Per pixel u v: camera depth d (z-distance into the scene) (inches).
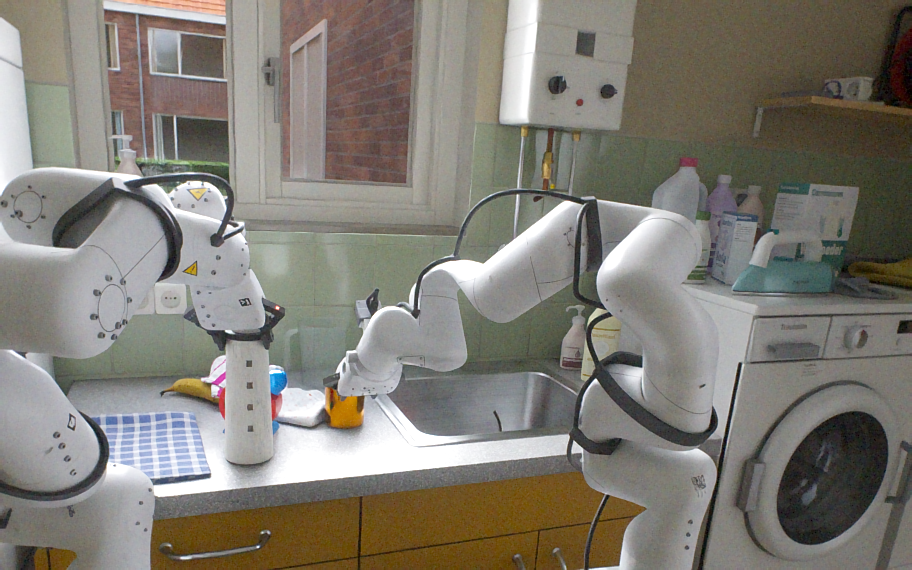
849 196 71.11
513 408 72.58
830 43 79.72
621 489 36.32
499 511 53.52
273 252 63.90
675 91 74.32
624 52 63.63
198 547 45.45
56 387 23.55
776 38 76.90
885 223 91.16
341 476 46.12
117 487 28.48
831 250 72.31
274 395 51.43
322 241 65.22
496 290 34.50
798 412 59.98
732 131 78.48
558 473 54.52
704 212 63.62
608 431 34.80
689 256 31.19
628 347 72.05
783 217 71.07
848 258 80.63
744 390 58.18
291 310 66.11
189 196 35.39
